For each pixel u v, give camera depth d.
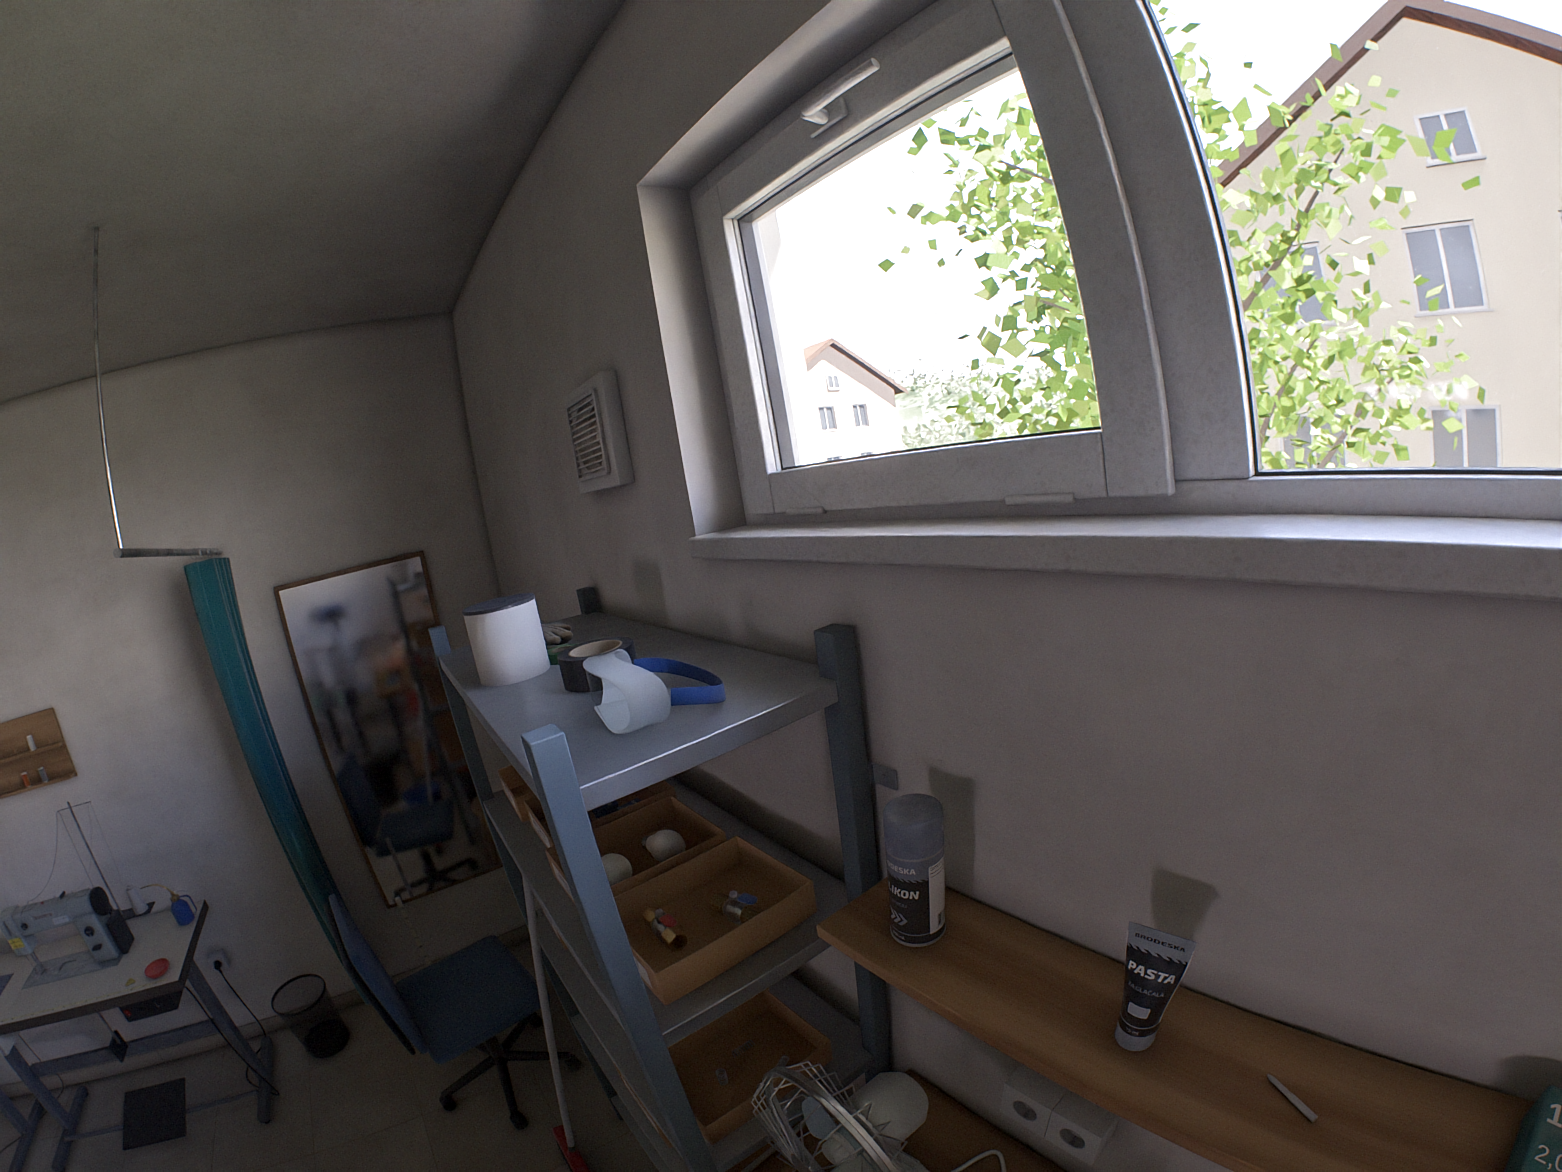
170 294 1.225
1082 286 0.472
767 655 0.875
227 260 1.206
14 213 0.589
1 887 1.206
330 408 2.006
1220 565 0.360
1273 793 0.358
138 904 1.475
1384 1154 0.181
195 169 0.807
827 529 0.777
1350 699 0.301
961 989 0.527
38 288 0.847
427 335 2.191
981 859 0.644
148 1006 1.185
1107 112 0.401
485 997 1.629
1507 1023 0.167
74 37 0.359
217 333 1.609
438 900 2.323
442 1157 1.361
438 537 2.293
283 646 1.963
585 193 1.048
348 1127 1.427
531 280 1.385
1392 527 0.279
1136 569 0.419
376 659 2.156
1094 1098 0.364
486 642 0.928
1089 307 0.473
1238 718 0.380
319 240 1.316
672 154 0.811
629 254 0.966
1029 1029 0.452
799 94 0.682
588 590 1.431
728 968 0.718
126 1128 1.096
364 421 2.087
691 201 0.945
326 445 2.012
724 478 1.029
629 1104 1.136
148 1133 1.120
